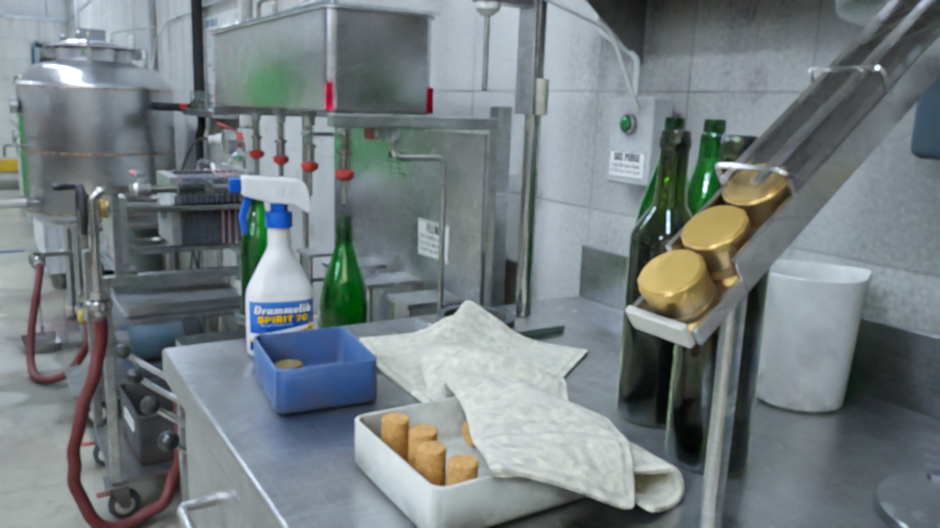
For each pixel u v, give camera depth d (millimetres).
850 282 789
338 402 789
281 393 761
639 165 1114
